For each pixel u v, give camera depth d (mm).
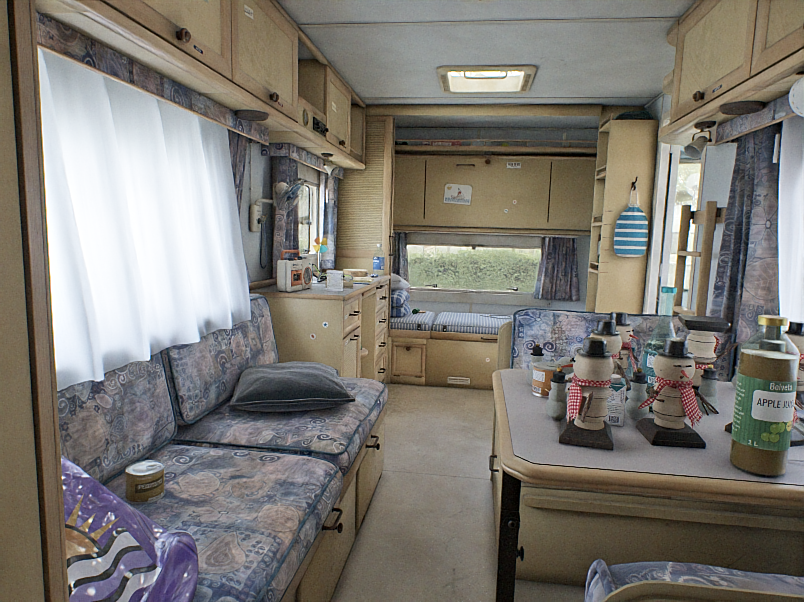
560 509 1674
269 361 2277
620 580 504
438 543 1913
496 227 4364
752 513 1599
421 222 4255
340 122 3018
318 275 3414
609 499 1650
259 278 2717
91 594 787
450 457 2652
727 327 1313
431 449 2744
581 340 2152
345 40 2416
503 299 4400
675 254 13608
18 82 430
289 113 2195
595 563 528
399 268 4391
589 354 1026
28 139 442
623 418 1141
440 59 2640
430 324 3916
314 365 2011
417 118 4013
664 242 3180
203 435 1655
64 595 506
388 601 1604
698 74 1871
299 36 2316
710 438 1092
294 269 2550
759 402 909
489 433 2989
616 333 1267
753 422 917
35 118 448
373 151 3664
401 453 2683
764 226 1721
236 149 2155
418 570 1756
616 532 1660
